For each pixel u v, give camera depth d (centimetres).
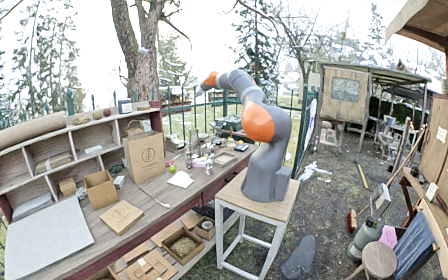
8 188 24.1
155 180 82.4
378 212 75.9
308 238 131.4
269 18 379.8
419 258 27.3
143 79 216.9
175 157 109.6
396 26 55.2
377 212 76.7
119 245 42.0
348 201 174.9
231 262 113.7
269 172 73.1
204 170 90.2
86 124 62.2
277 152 72.7
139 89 218.6
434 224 28.7
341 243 115.8
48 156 53.0
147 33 214.4
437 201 39.0
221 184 99.8
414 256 31.2
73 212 46.2
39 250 21.8
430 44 46.9
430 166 58.1
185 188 76.7
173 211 63.9
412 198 138.9
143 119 106.4
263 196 74.6
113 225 46.1
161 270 79.6
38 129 41.0
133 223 50.8
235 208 75.5
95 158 80.1
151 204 63.8
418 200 80.4
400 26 49.7
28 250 18.1
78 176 70.7
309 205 179.4
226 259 116.3
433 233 26.5
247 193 78.7
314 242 125.2
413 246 37.0
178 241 105.0
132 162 73.1
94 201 52.7
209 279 97.3
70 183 58.9
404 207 129.8
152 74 226.4
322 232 135.3
